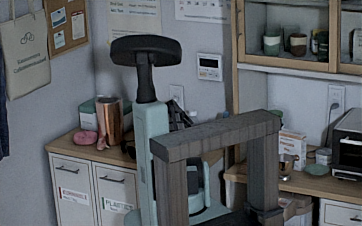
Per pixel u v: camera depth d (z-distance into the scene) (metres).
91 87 3.508
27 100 3.104
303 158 2.785
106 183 3.106
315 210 2.917
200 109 3.279
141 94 2.213
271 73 3.023
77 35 3.338
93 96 3.532
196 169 2.453
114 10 3.336
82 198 3.208
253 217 2.436
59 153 3.204
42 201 3.281
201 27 3.139
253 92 2.925
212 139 2.184
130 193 3.055
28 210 3.199
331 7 2.496
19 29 2.900
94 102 3.379
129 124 3.336
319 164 2.806
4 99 2.865
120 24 3.345
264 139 2.301
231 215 2.465
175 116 2.786
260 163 2.348
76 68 3.383
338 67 2.576
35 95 3.147
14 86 2.920
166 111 2.208
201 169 2.471
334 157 2.655
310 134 3.023
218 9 3.064
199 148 2.168
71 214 3.279
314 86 2.943
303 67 2.625
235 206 2.917
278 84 3.023
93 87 3.523
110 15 3.357
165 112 2.207
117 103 3.121
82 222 3.260
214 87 3.205
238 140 2.239
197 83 3.242
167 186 2.172
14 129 3.052
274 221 2.404
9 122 3.019
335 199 2.602
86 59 3.442
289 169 2.702
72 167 3.177
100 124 3.152
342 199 2.588
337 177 2.725
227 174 2.806
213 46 3.140
